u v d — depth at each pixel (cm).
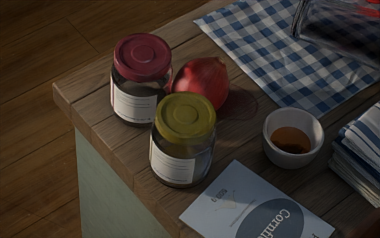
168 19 234.3
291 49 108.7
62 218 188.6
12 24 226.2
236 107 101.5
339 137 94.3
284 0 114.6
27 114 206.7
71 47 223.1
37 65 217.6
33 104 209.0
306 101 103.0
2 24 225.7
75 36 225.9
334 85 105.4
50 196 192.0
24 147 200.1
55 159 198.9
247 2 113.5
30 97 210.4
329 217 92.6
